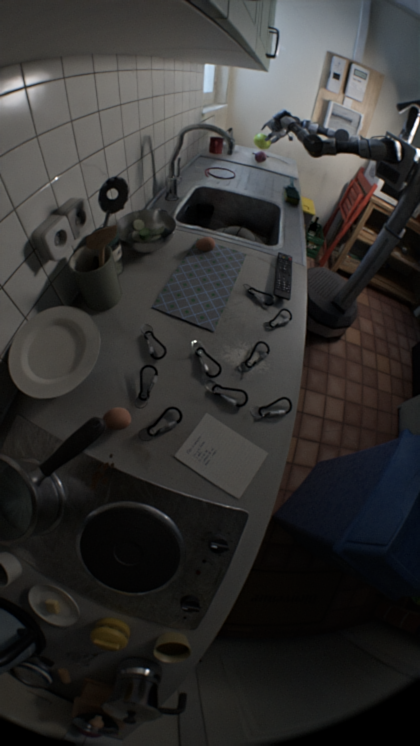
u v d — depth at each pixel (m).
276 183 1.016
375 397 1.327
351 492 0.619
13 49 0.098
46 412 0.449
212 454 0.415
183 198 0.879
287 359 0.518
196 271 0.650
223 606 0.246
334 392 1.367
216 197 0.975
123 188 0.449
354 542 0.386
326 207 1.831
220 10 0.079
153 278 0.640
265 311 0.587
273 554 0.875
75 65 0.256
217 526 0.339
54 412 0.450
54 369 0.410
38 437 0.417
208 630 0.212
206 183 0.965
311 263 1.999
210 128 0.593
